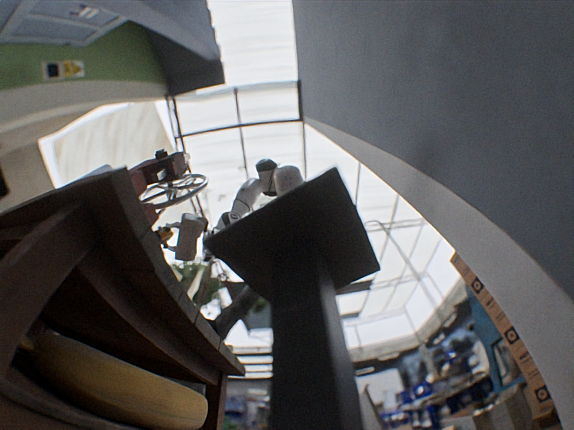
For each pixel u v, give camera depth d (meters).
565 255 0.105
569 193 0.098
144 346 0.699
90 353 0.253
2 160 1.185
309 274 0.339
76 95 1.124
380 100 0.738
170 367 0.806
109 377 0.239
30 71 0.473
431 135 0.473
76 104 1.160
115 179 0.266
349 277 0.495
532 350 0.127
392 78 0.597
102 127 2.789
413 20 0.352
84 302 0.508
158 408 0.302
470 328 1.035
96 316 0.568
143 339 0.413
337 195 0.362
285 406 0.175
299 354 0.230
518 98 0.161
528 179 0.186
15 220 0.282
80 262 0.254
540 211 0.164
